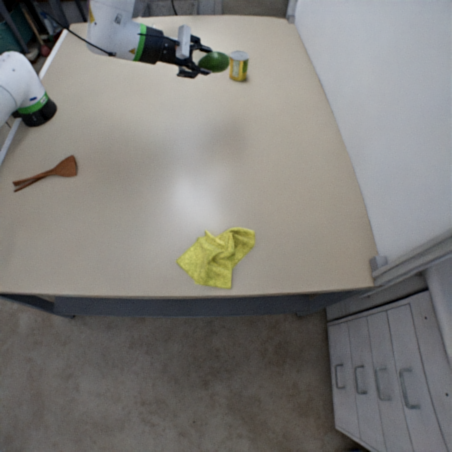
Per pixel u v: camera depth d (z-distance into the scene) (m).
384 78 0.664
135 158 0.886
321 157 0.901
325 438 1.121
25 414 1.134
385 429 0.739
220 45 1.200
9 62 0.763
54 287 0.695
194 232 0.774
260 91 1.044
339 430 1.024
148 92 1.035
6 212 0.794
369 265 0.737
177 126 0.949
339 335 1.123
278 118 0.977
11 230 0.767
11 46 2.256
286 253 0.751
